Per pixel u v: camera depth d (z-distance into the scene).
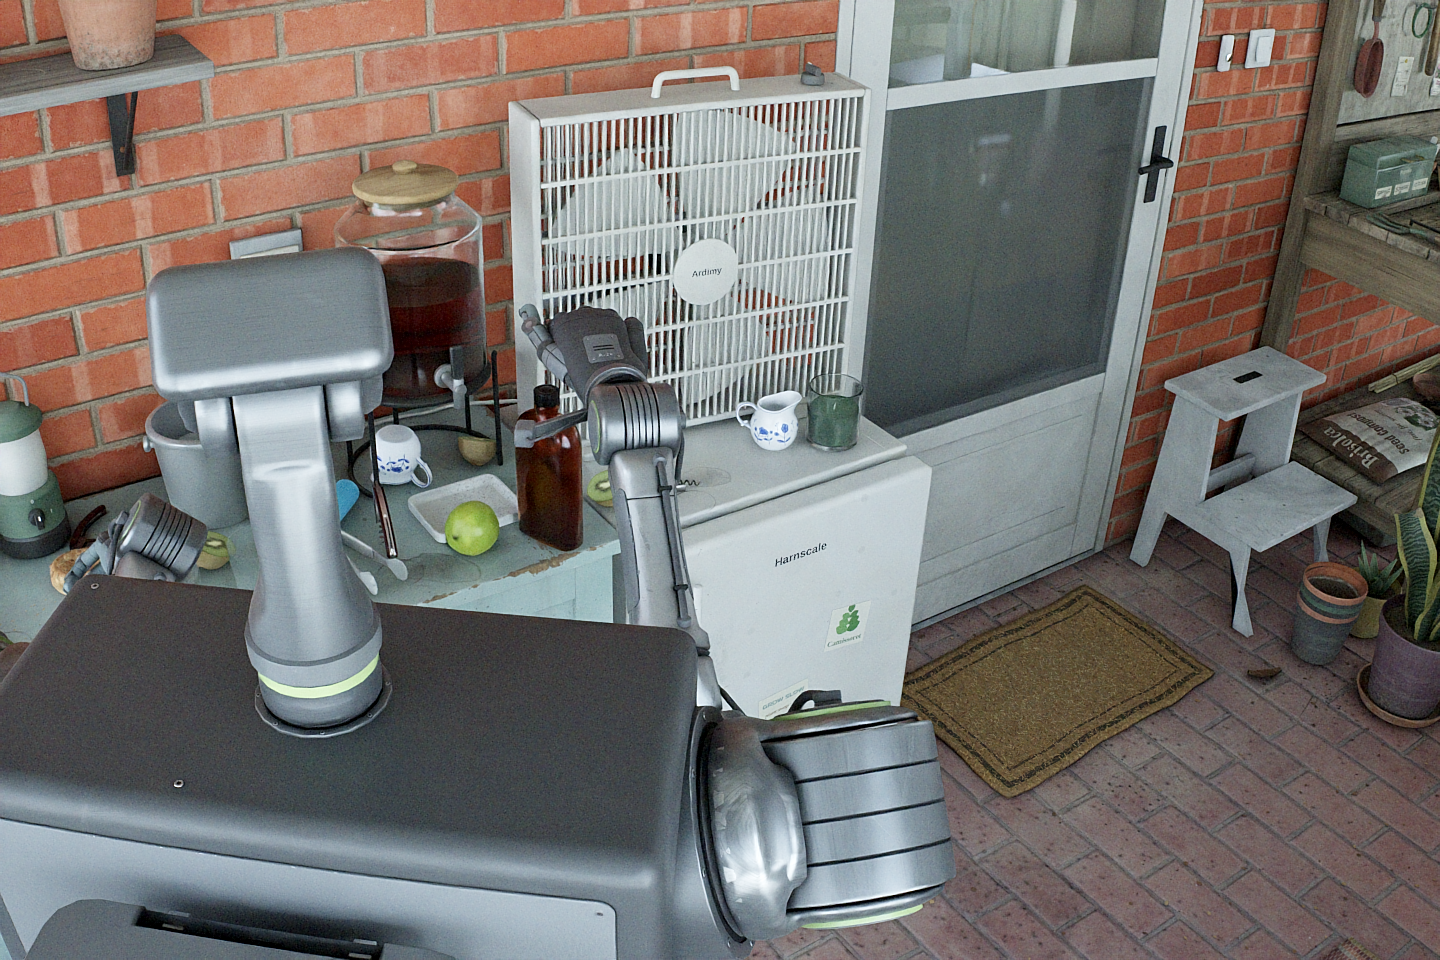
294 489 0.570
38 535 1.640
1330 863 2.420
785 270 2.014
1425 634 2.704
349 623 0.619
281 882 0.594
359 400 0.570
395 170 1.665
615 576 1.868
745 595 1.888
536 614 1.762
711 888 0.667
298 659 0.614
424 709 0.656
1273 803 2.564
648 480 1.212
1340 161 3.112
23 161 1.552
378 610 0.723
